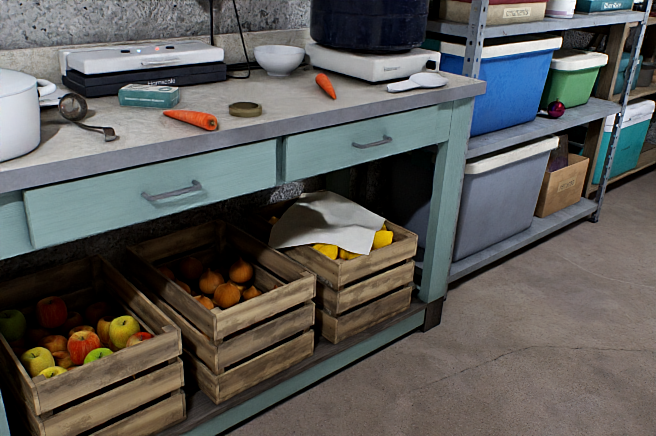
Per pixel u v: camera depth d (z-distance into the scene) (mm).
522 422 1744
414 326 2074
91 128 1228
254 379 1650
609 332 2172
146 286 1861
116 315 1723
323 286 1811
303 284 1655
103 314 1685
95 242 1810
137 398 1407
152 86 1419
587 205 2970
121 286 1632
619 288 2457
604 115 2695
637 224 3037
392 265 1950
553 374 1946
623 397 1860
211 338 1508
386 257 1859
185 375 1683
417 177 2375
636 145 3327
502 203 2437
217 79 1631
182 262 1843
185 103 1435
